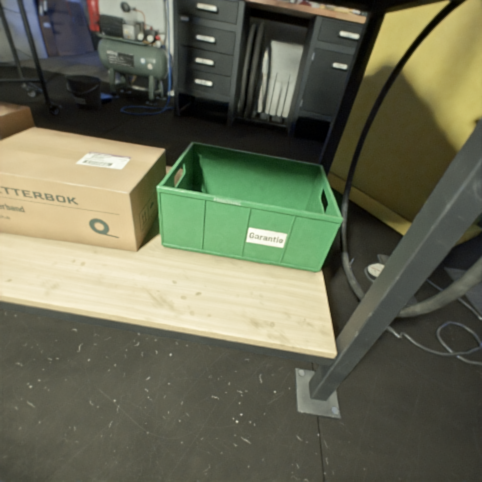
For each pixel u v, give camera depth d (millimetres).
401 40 1121
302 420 596
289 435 569
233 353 694
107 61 2302
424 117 1105
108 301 518
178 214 595
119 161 637
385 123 1245
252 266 657
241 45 2021
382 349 773
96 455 496
